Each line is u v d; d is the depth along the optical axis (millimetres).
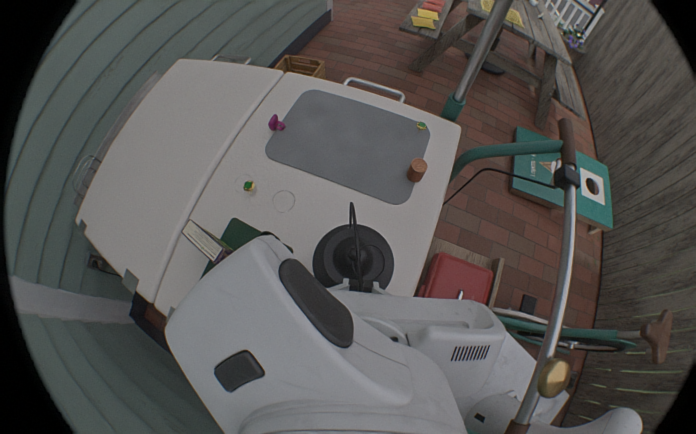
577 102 1305
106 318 751
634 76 1078
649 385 486
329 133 487
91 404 265
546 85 1355
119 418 323
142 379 601
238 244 409
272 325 64
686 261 541
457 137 509
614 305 1090
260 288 66
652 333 319
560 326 269
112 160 448
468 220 1430
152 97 516
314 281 84
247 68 546
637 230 1059
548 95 1417
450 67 1853
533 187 1425
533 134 1574
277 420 55
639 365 646
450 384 131
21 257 257
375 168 468
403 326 155
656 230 865
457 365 128
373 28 1980
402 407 59
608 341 620
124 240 392
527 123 1731
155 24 582
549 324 282
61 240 489
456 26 1296
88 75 405
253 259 67
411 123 507
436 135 505
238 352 67
